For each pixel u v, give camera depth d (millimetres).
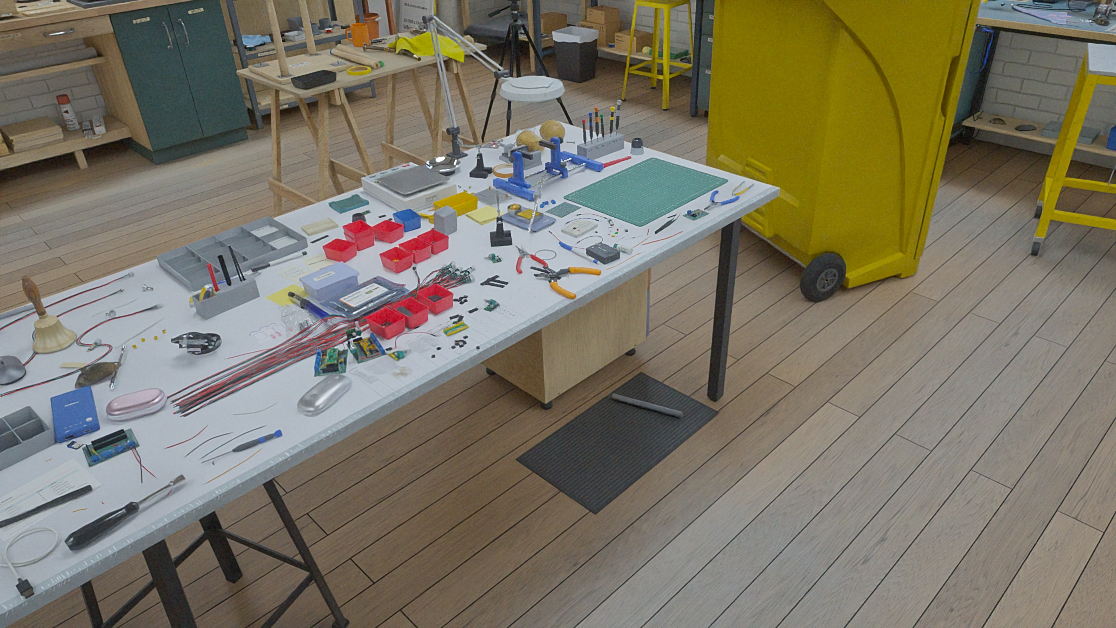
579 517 2173
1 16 3800
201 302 1670
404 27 6661
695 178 2256
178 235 3783
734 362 2763
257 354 1569
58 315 1724
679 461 2348
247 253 1900
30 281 1549
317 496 2274
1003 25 3579
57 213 4052
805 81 2778
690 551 2060
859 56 2610
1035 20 3543
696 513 2172
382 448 2440
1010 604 1893
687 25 5634
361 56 3561
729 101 3250
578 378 2591
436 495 2262
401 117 5203
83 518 1211
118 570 2068
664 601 1932
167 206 4083
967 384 2615
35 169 4603
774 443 2402
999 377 2642
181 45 4398
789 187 3016
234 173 4447
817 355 2782
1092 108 4057
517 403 2607
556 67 6128
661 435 2445
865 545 2058
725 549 2062
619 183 2243
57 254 3652
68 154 4803
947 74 2754
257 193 4190
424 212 2126
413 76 4084
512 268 1844
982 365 2701
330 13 5548
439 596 1966
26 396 1481
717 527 2127
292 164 4537
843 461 2326
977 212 3713
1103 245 3399
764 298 3119
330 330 1629
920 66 2709
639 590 1962
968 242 3462
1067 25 3445
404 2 6590
